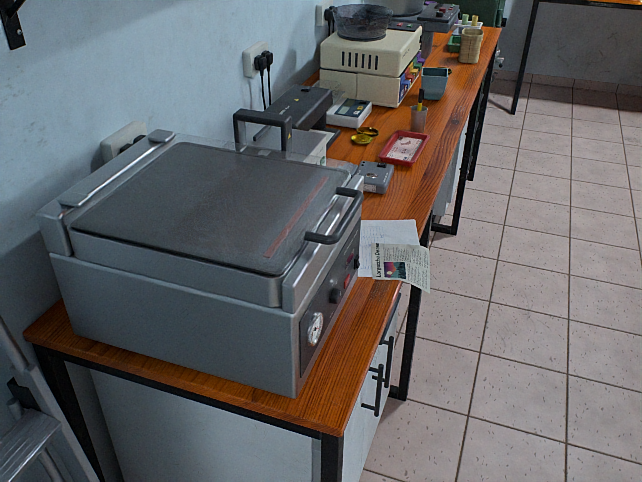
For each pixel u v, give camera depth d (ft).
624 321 7.412
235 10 5.062
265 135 4.512
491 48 8.104
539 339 7.130
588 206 9.725
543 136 11.994
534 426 6.074
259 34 5.595
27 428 3.269
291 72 6.546
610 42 13.552
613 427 6.074
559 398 6.381
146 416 3.948
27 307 3.432
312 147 4.347
